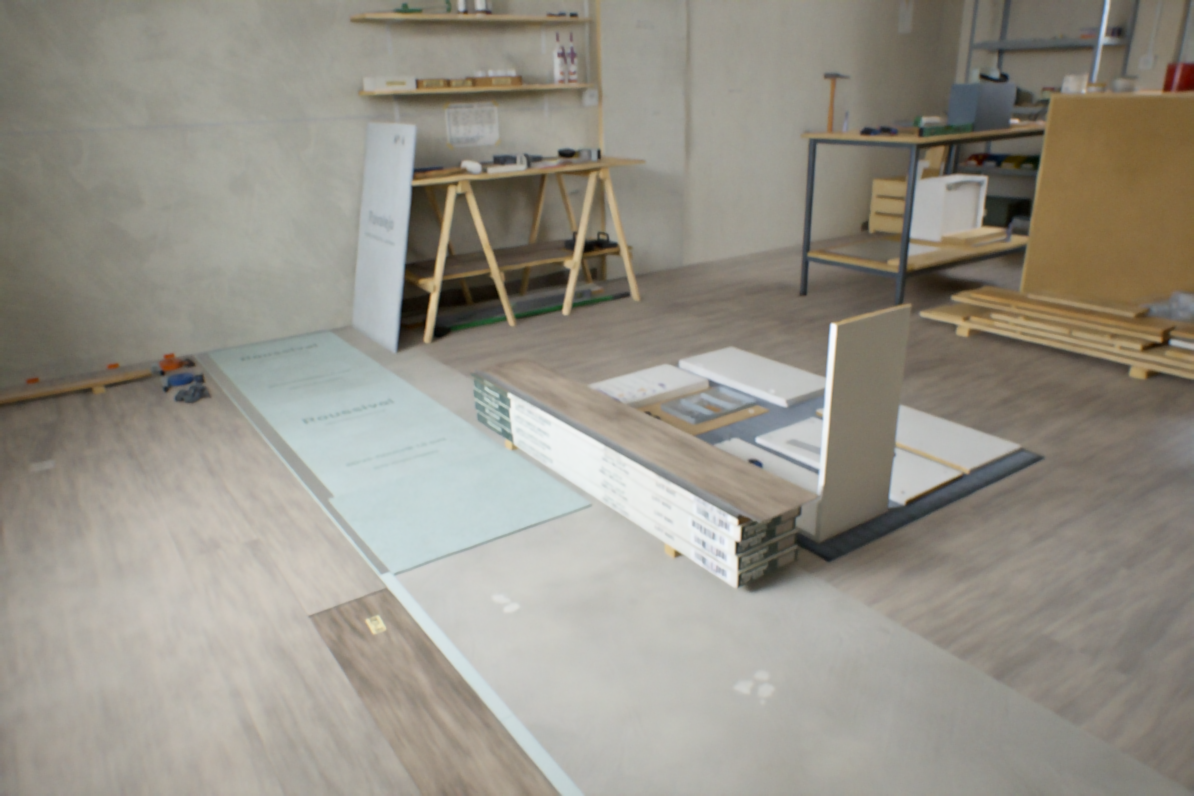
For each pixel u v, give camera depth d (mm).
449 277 3948
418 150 4213
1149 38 5355
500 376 2768
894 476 2465
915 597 1930
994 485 2440
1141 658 1711
